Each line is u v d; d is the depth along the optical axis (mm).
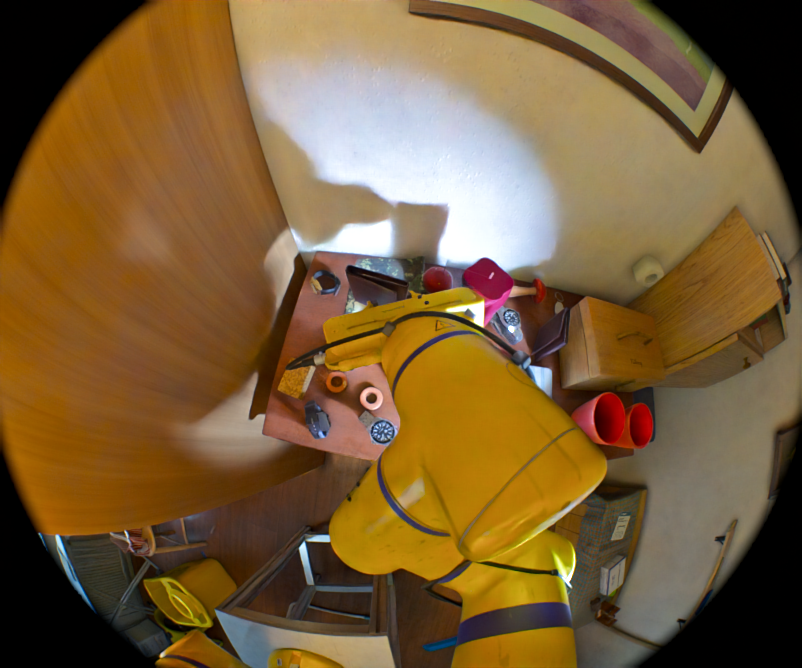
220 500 324
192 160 198
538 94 203
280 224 481
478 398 130
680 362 346
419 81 226
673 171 190
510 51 156
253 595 347
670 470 564
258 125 288
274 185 416
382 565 160
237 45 139
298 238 566
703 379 389
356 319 298
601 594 427
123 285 152
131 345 172
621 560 465
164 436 218
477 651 62
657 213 284
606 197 314
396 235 528
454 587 139
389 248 570
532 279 584
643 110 138
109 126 59
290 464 694
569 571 127
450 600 142
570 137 245
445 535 136
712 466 320
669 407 701
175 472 227
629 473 833
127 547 339
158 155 143
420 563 144
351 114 283
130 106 68
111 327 141
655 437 741
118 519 96
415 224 490
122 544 323
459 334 185
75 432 78
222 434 358
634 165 231
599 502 694
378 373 482
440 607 790
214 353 336
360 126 303
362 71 216
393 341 221
